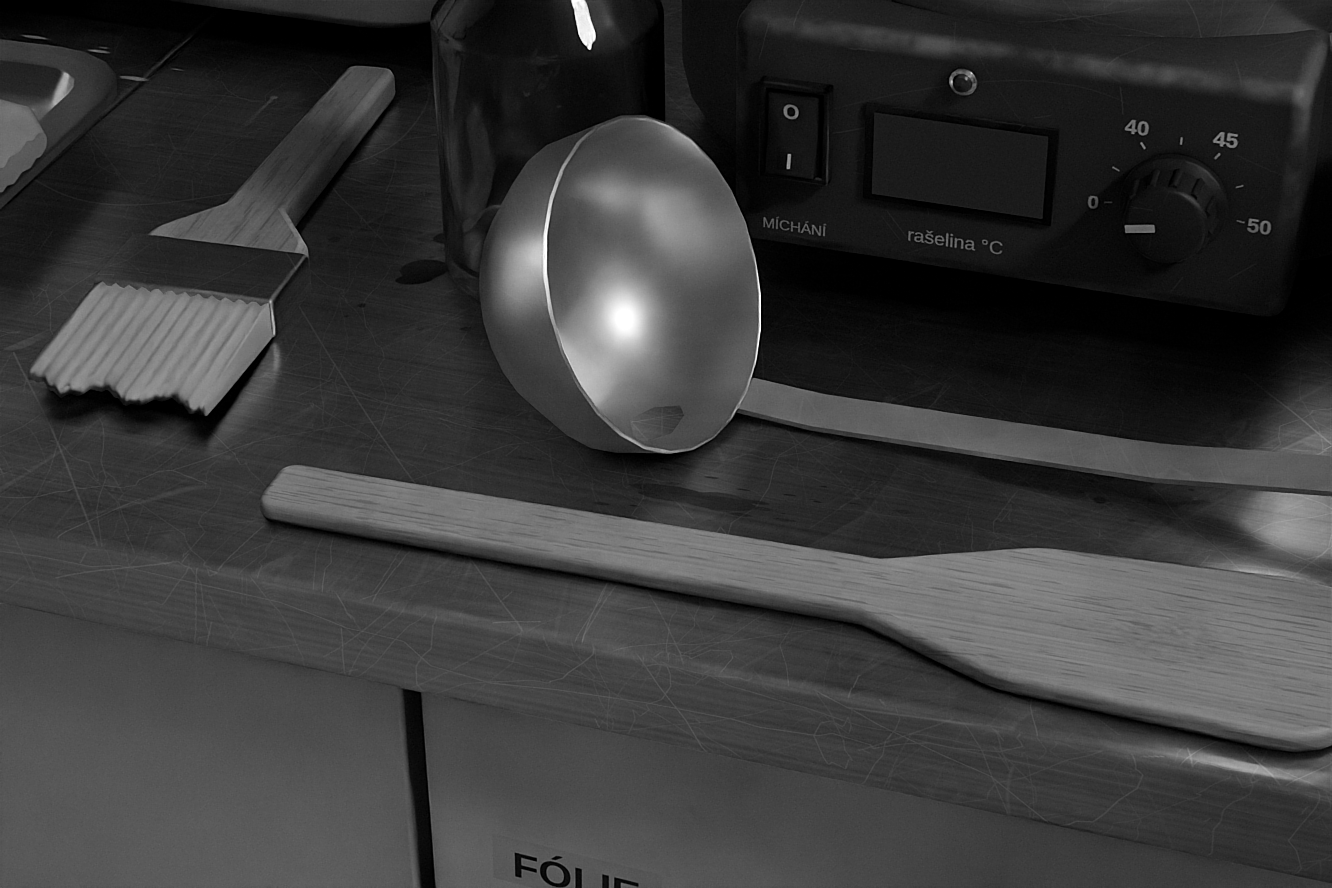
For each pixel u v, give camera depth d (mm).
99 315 831
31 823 848
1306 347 828
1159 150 787
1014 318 845
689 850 761
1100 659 689
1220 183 783
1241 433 789
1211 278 803
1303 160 778
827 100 810
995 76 792
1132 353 827
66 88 957
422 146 948
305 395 812
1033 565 724
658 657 705
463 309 854
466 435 793
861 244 836
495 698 729
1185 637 697
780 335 838
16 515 761
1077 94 786
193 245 861
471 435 793
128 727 811
